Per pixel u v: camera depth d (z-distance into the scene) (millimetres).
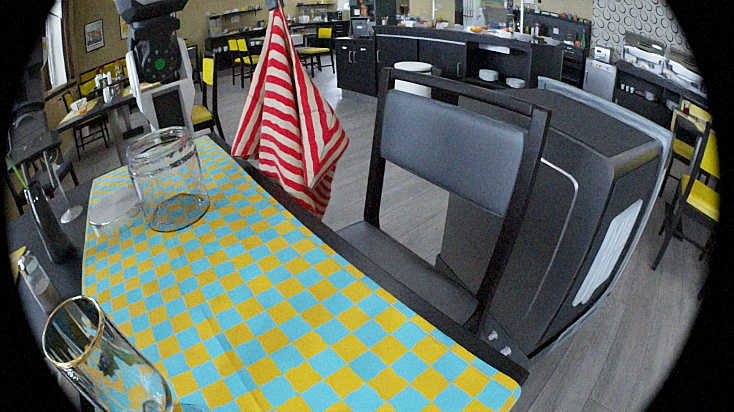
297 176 487
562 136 611
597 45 2985
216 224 408
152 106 662
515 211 567
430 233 1581
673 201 1234
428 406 200
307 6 7257
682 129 2251
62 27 2867
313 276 329
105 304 266
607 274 794
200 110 2058
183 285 309
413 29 2673
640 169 563
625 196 575
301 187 493
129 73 631
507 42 2043
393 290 311
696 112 1449
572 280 647
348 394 213
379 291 309
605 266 726
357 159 2325
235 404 198
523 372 214
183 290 302
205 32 5930
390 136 793
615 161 508
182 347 239
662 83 2311
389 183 2018
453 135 643
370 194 907
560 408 714
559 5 3518
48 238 292
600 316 1004
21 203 1168
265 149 522
